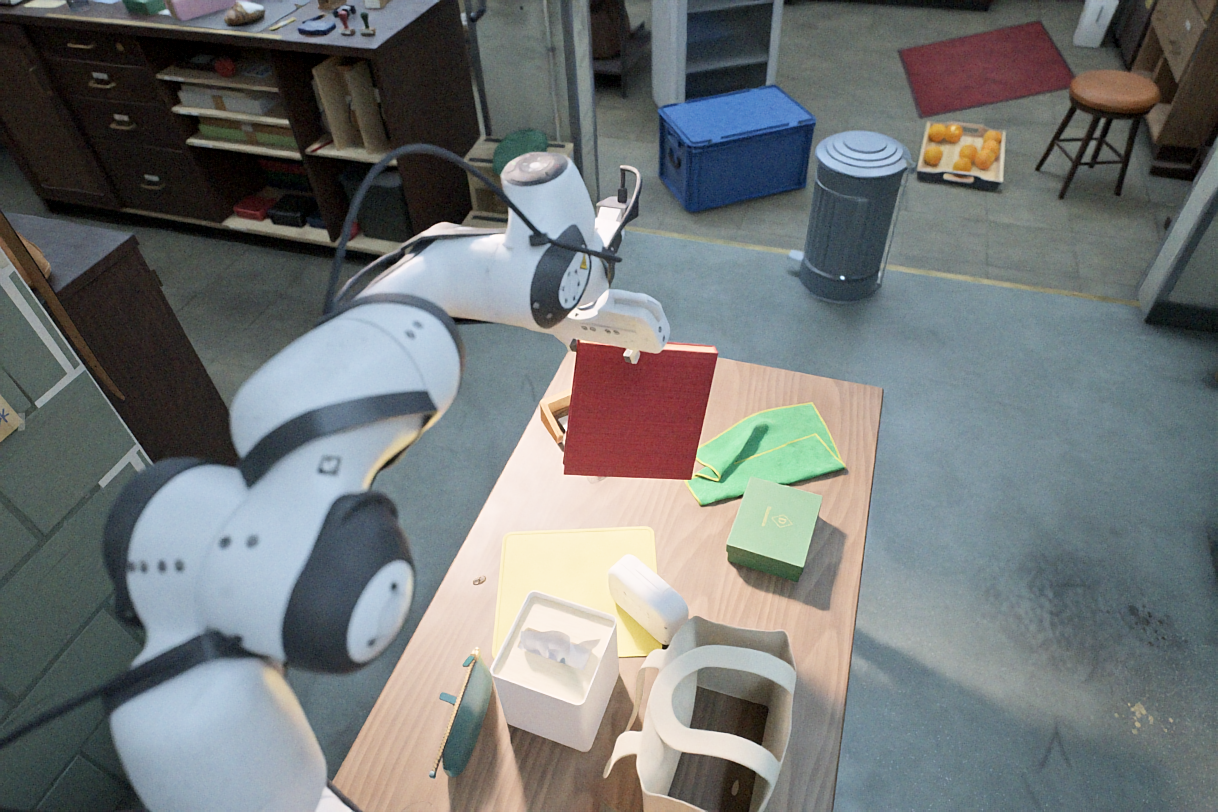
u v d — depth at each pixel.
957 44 4.626
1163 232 3.206
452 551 2.225
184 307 3.083
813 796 1.023
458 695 1.042
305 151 2.913
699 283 3.072
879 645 1.978
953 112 4.024
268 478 0.519
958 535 2.202
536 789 1.042
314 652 0.482
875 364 2.709
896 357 2.730
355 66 2.688
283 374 0.517
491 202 3.196
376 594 0.497
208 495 0.518
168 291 3.163
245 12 2.633
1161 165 3.485
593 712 1.034
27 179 3.482
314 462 0.514
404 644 2.028
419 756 1.078
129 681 0.479
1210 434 2.431
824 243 2.819
